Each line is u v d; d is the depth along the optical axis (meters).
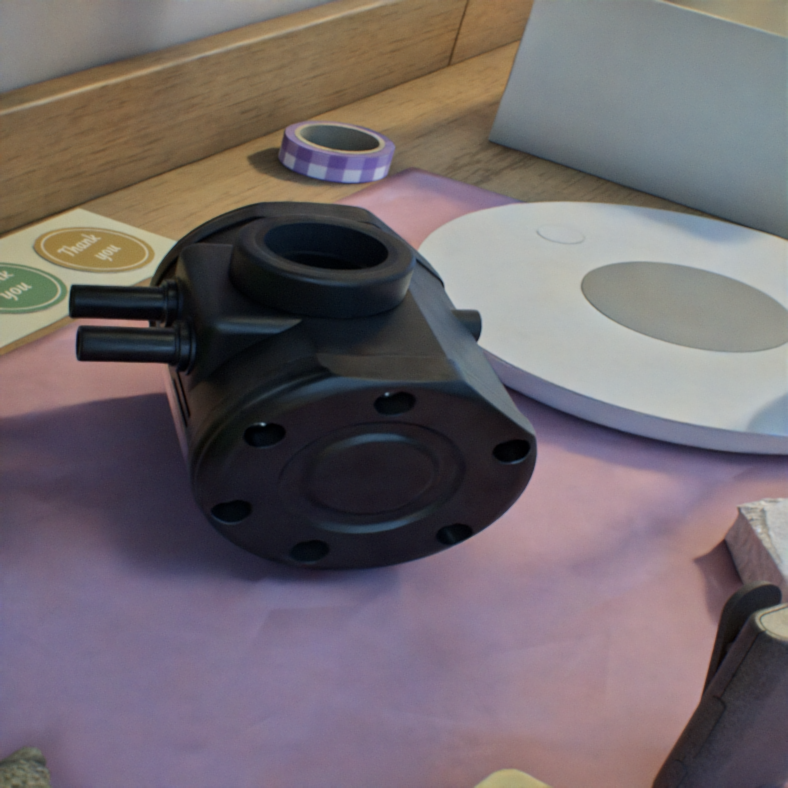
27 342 0.503
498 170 0.708
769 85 0.660
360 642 0.398
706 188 0.697
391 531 0.409
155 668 0.377
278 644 0.392
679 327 0.558
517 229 0.610
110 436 0.462
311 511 0.400
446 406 0.381
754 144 0.676
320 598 0.411
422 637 0.403
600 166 0.717
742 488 0.496
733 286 0.597
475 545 0.444
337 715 0.372
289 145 0.664
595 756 0.375
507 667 0.398
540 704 0.388
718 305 0.580
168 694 0.369
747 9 0.801
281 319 0.393
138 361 0.400
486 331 0.530
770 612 0.329
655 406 0.504
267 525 0.398
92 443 0.458
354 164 0.659
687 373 0.528
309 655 0.390
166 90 0.608
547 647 0.408
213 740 0.358
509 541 0.448
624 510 0.473
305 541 0.415
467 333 0.440
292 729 0.366
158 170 0.635
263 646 0.390
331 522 0.404
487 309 0.545
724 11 0.807
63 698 0.362
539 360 0.518
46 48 0.559
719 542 0.466
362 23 0.717
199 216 0.610
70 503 0.430
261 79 0.666
